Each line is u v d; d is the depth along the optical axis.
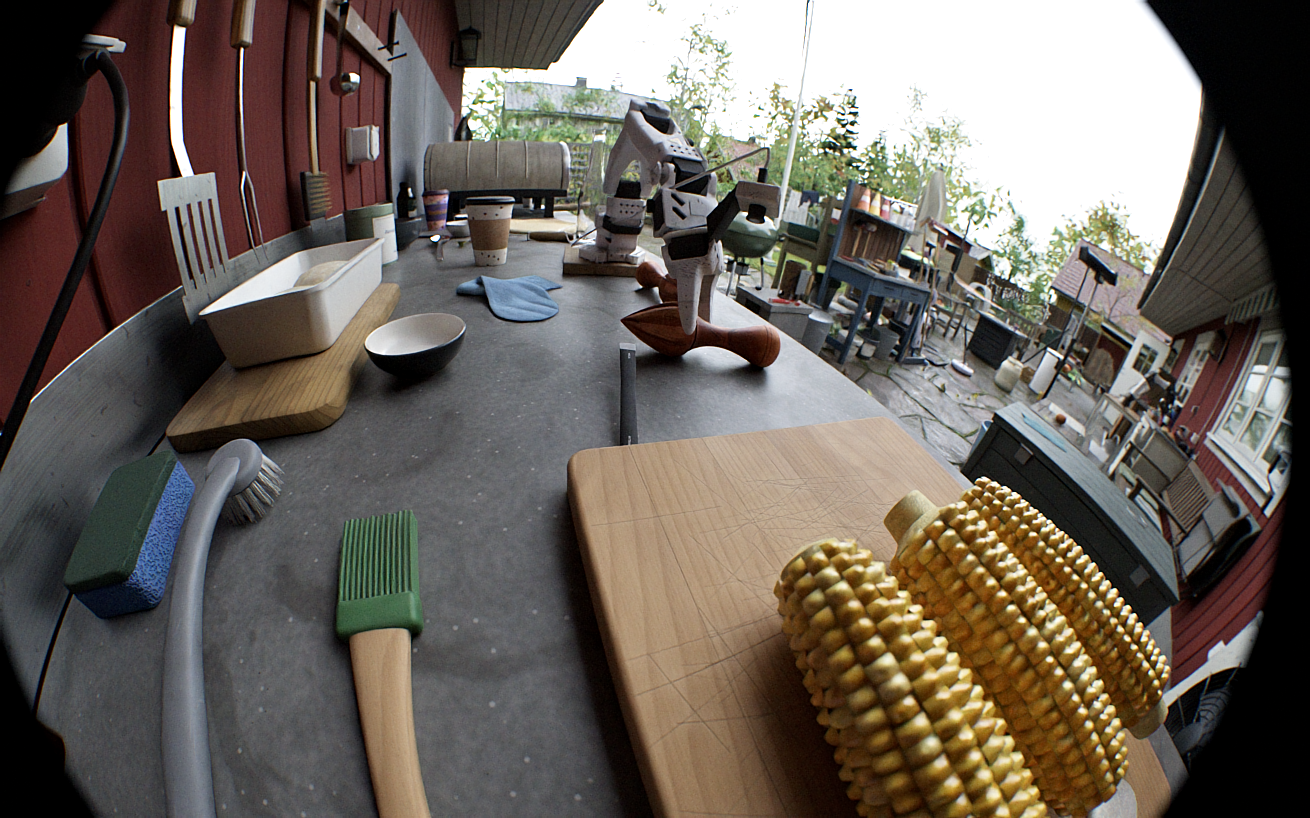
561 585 0.145
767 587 0.128
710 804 0.067
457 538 0.155
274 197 0.317
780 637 0.111
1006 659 0.066
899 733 0.053
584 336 0.348
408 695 0.091
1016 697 0.058
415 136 1.058
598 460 0.178
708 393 0.285
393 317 0.356
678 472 0.177
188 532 0.085
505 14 1.638
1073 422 1.624
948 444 1.966
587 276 0.532
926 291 2.630
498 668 0.112
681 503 0.161
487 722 0.095
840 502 0.169
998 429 1.093
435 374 0.267
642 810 0.077
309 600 0.112
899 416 2.184
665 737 0.083
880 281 2.353
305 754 0.065
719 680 0.098
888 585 0.083
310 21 0.213
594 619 0.134
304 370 0.222
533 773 0.084
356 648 0.097
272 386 0.201
